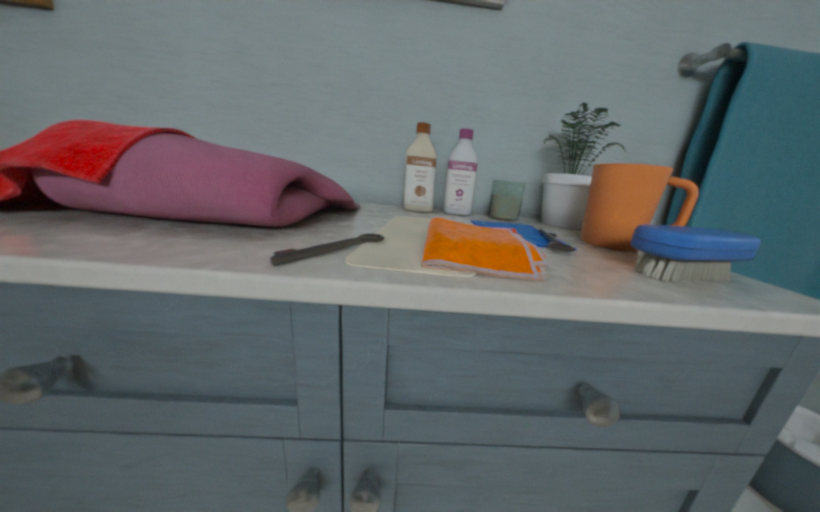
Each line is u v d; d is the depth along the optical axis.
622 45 0.599
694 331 0.232
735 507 0.773
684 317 0.213
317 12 0.560
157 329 0.212
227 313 0.210
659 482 0.289
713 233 0.273
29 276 0.183
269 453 0.255
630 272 0.290
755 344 0.239
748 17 0.592
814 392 0.932
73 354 0.225
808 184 0.605
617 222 0.386
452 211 0.596
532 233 0.450
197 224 0.308
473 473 0.274
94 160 0.250
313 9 0.558
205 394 0.242
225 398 0.241
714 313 0.213
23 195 0.339
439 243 0.253
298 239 0.288
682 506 0.313
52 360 0.212
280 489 0.281
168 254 0.212
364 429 0.251
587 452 0.271
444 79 0.606
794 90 0.546
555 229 0.536
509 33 0.584
